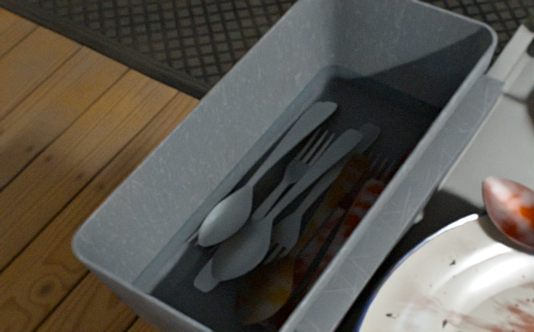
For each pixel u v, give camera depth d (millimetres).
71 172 1400
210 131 463
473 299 385
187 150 449
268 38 461
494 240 392
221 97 449
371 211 380
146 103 1486
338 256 367
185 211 501
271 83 509
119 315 1240
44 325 1233
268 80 501
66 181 1389
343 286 379
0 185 1388
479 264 389
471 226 393
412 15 480
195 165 472
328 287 379
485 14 1591
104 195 1371
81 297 1260
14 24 1619
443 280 383
